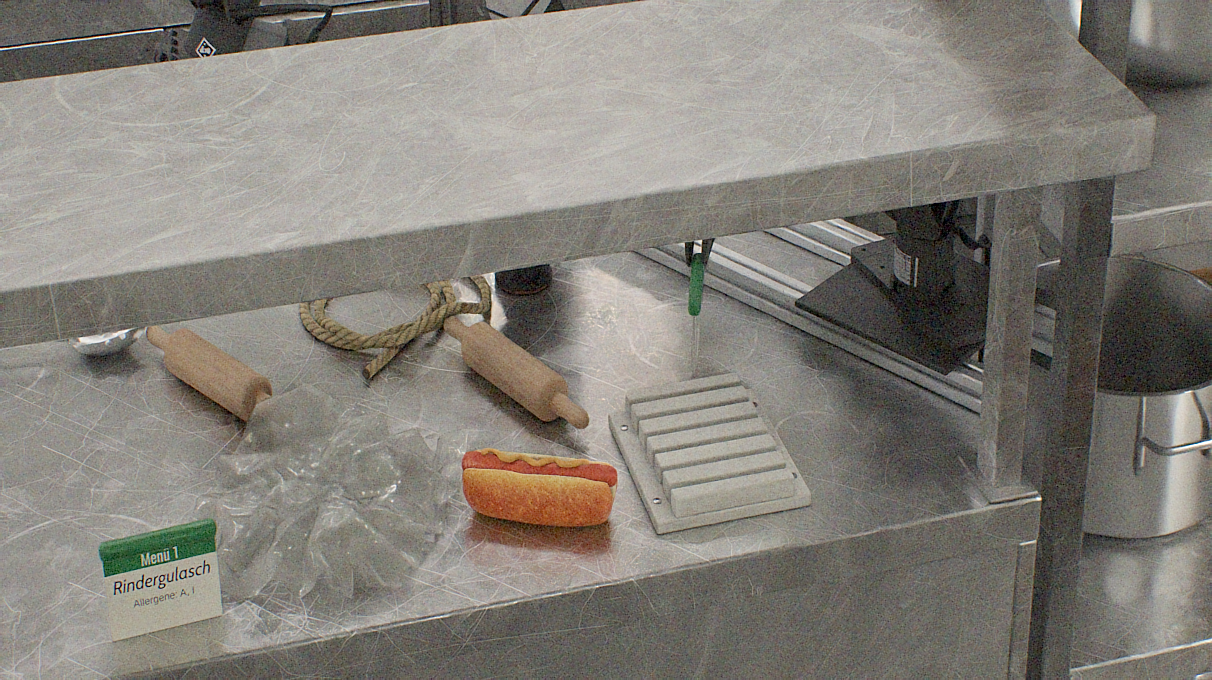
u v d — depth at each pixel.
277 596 1.877
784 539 1.939
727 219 1.620
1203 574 2.253
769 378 2.168
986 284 2.241
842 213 1.646
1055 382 2.006
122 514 1.983
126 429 2.103
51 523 1.973
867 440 2.072
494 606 1.865
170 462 2.054
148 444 2.080
